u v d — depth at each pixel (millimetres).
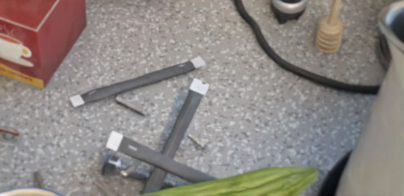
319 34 801
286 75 790
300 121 760
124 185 719
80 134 748
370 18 833
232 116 762
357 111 767
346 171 642
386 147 567
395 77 552
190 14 833
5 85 778
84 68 791
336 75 791
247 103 771
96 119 758
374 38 818
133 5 838
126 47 807
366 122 607
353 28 825
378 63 800
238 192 673
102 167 709
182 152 739
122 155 736
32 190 602
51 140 744
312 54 805
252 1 844
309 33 821
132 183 720
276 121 759
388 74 567
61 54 788
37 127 752
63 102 768
